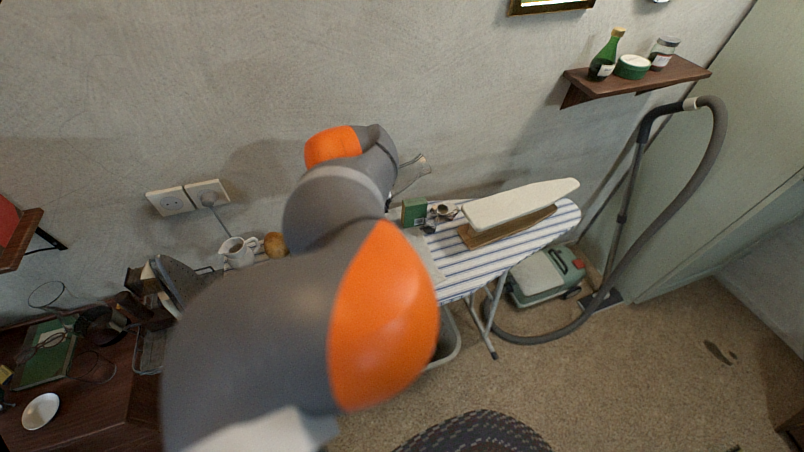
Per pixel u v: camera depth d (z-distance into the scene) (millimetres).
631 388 1519
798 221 1536
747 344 1673
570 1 814
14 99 597
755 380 1560
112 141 708
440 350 1581
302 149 887
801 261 1559
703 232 1334
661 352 1632
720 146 1087
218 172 851
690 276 1711
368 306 231
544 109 1091
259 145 834
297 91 765
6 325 986
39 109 623
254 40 659
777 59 1013
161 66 638
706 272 1741
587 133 1270
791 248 1584
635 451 1361
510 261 937
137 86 649
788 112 1018
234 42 650
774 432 1417
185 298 707
